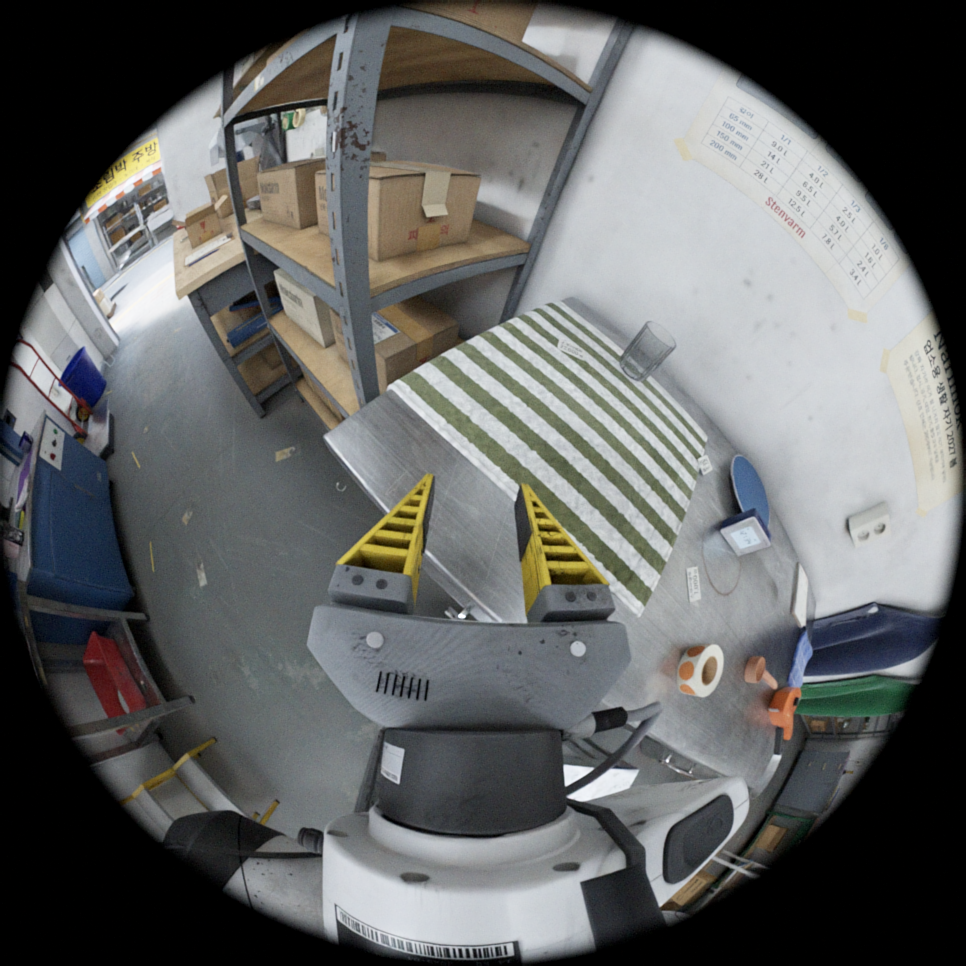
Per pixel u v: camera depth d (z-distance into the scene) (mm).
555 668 77
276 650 791
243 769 473
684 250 302
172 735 377
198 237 468
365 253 252
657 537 327
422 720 60
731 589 328
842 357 167
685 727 227
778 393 324
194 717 499
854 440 203
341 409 685
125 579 531
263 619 824
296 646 822
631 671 255
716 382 427
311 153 471
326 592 938
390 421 316
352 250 235
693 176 179
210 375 1151
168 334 1181
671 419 430
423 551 143
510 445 331
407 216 296
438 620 88
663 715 234
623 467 357
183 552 799
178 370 1104
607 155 239
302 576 936
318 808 497
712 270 291
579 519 312
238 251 484
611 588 287
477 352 381
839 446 241
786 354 270
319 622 79
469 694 68
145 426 914
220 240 515
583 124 190
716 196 181
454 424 326
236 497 972
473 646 81
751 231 182
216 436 1041
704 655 243
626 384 433
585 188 324
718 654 247
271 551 937
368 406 318
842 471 250
